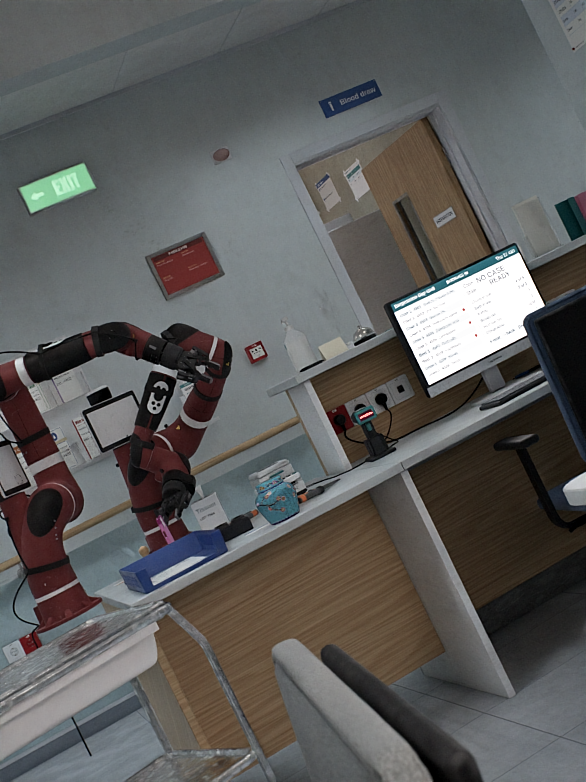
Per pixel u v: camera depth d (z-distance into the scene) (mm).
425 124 6723
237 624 3545
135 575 3168
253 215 6198
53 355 3482
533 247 4384
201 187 6137
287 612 3593
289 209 6259
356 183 8139
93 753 5241
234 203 6177
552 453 4270
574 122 6825
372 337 4135
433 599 3615
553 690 3306
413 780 606
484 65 6704
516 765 2924
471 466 4173
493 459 4201
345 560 3666
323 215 8889
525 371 4196
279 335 6155
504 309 3943
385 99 6501
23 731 2438
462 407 4109
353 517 3691
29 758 5534
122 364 5903
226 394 6034
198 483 5935
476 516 4155
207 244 6094
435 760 647
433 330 3850
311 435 3998
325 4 6297
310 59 6404
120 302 5940
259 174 6236
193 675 3489
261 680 3544
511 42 6774
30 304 5812
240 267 6141
